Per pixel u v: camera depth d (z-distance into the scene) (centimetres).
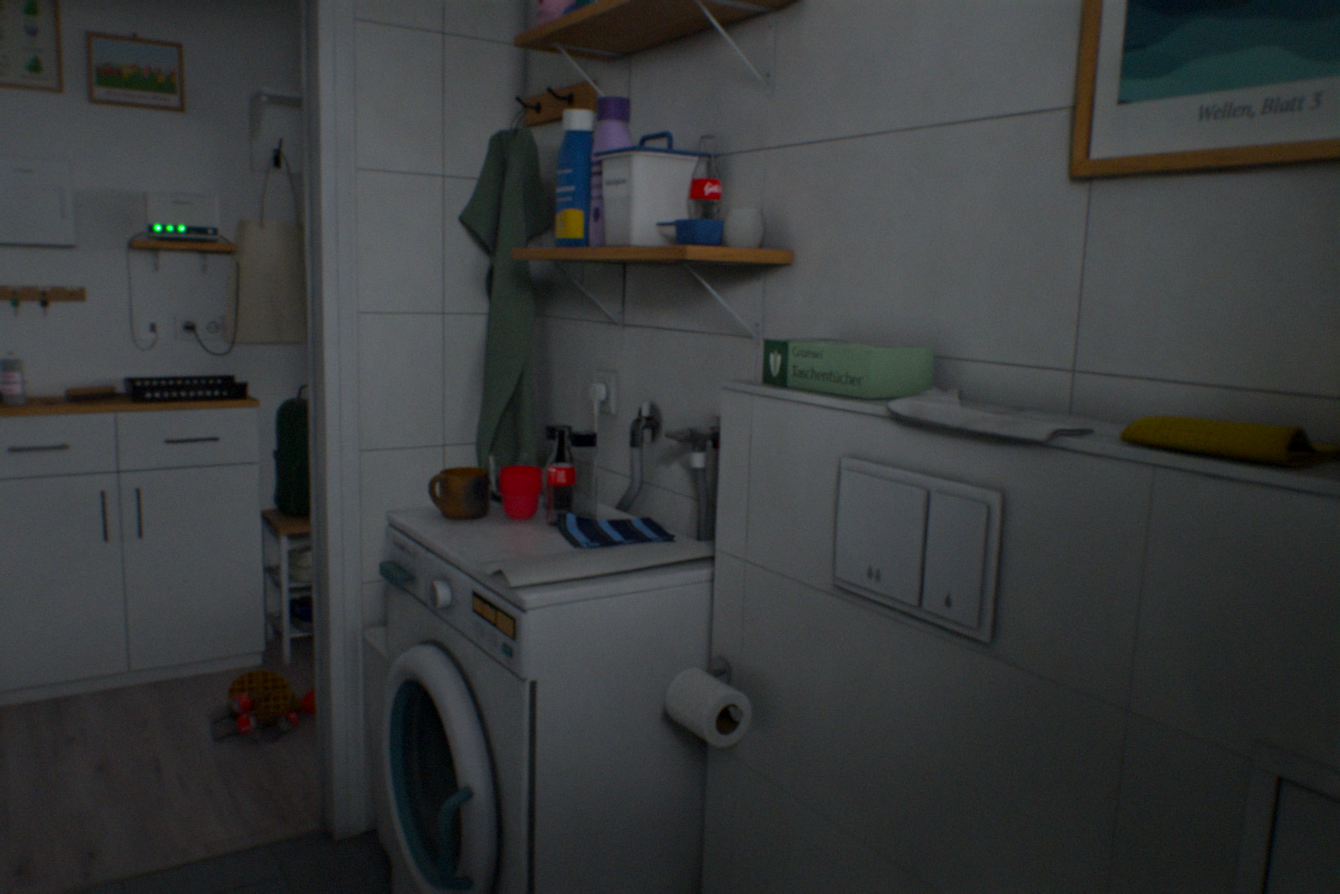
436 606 168.1
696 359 186.2
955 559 113.5
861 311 150.5
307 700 304.2
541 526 186.6
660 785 163.7
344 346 223.7
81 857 229.0
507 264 223.5
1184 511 93.3
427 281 231.8
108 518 308.8
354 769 239.2
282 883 222.0
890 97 143.2
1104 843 102.2
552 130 227.0
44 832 238.5
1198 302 108.6
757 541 146.3
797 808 142.3
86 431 302.3
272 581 367.1
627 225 170.5
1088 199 118.8
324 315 220.5
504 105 235.4
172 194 323.2
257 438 328.5
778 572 142.7
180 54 325.9
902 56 140.9
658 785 163.5
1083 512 102.1
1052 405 124.4
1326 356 98.4
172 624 323.0
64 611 306.1
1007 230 128.3
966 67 132.0
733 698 141.7
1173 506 94.2
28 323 315.9
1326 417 98.7
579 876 157.9
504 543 174.0
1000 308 129.9
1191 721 93.9
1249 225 103.7
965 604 112.7
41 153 311.2
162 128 327.5
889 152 144.0
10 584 297.6
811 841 140.2
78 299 320.9
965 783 116.8
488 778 157.7
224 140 337.7
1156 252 112.1
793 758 142.4
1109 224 116.6
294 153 348.2
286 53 343.8
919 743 122.4
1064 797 105.8
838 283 154.2
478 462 240.5
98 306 325.4
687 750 165.6
